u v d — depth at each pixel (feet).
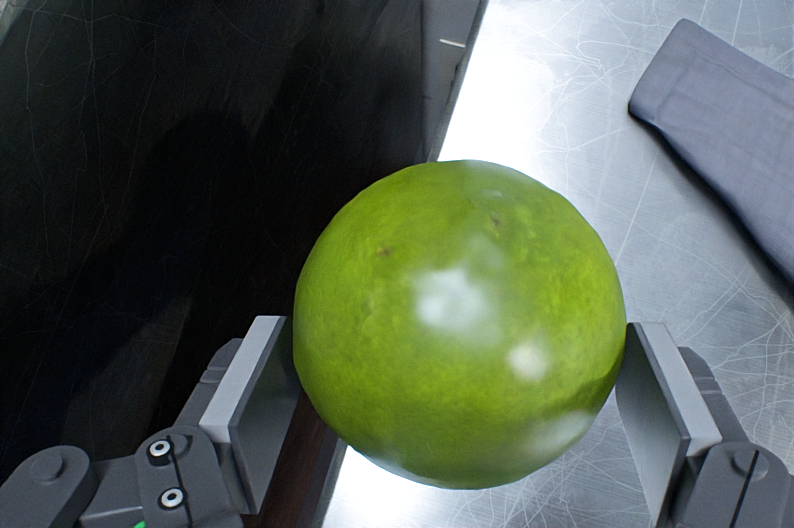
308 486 2.257
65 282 0.537
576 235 0.359
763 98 0.606
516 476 0.377
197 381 0.916
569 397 0.341
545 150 0.606
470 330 0.319
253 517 1.519
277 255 1.131
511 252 0.332
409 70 1.869
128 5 0.508
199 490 0.277
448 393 0.325
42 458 0.289
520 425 0.334
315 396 0.388
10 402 0.502
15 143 0.430
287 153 1.024
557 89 0.622
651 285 0.571
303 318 0.379
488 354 0.319
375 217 0.356
